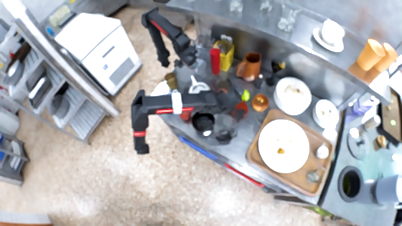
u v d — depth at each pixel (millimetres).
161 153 1681
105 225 1320
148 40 2568
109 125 1877
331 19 499
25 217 913
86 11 2471
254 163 715
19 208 1271
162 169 1601
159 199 1460
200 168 1586
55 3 2119
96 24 1566
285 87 850
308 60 742
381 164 635
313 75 793
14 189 1416
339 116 816
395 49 360
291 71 876
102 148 1740
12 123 1836
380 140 679
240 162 759
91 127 1731
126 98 2043
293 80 858
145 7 3207
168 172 1584
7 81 664
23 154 1594
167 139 1749
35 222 1005
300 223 1231
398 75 937
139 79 2173
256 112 873
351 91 686
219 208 1393
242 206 1384
